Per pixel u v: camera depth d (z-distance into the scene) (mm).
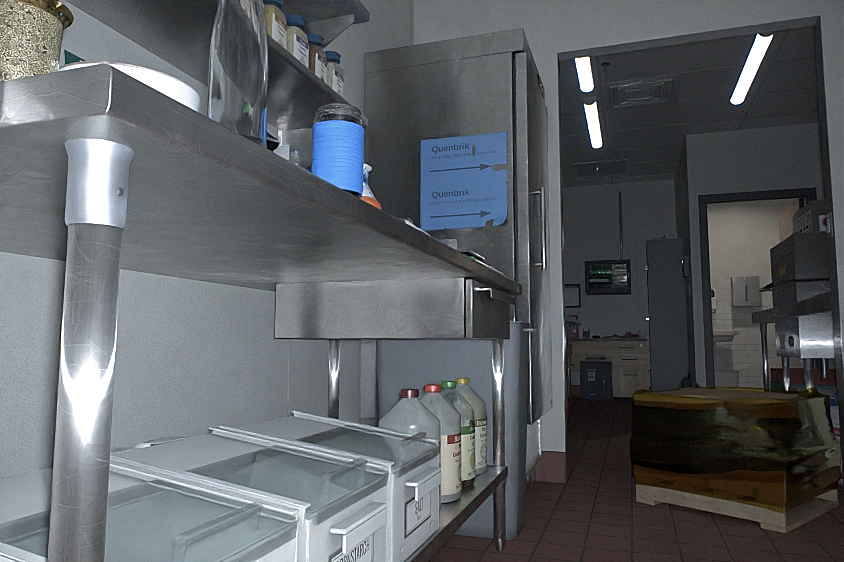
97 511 503
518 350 2209
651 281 6854
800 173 5831
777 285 4174
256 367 1961
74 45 1346
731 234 7567
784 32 4142
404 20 3396
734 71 4737
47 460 1254
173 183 660
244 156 617
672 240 6825
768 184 5908
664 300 6792
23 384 1210
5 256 1182
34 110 481
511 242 2528
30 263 1231
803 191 5805
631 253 7917
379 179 2745
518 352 2208
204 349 1725
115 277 529
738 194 5980
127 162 542
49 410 1262
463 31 3443
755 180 5948
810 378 3656
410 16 3492
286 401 2124
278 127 2098
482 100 2628
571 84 4984
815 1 2892
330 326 1708
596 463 3548
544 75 3271
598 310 7977
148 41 1501
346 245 1077
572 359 7978
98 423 507
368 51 2902
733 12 3002
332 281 1712
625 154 6825
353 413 2629
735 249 7536
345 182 925
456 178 2630
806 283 3694
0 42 552
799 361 6066
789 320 3904
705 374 5921
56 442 502
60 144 531
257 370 1966
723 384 6986
